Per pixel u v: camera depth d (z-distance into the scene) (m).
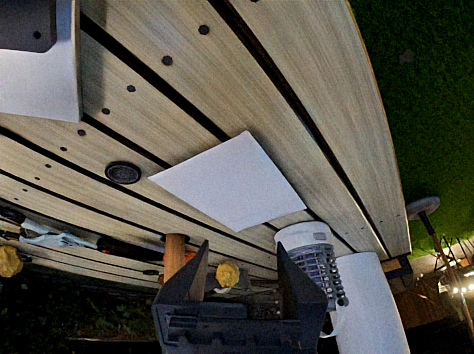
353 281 0.685
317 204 0.431
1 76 0.168
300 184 0.371
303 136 0.286
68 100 0.199
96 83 0.205
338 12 0.172
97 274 0.688
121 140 0.269
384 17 0.824
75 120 0.217
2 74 0.167
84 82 0.203
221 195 0.350
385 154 0.328
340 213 0.473
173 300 0.153
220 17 0.172
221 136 0.280
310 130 0.283
